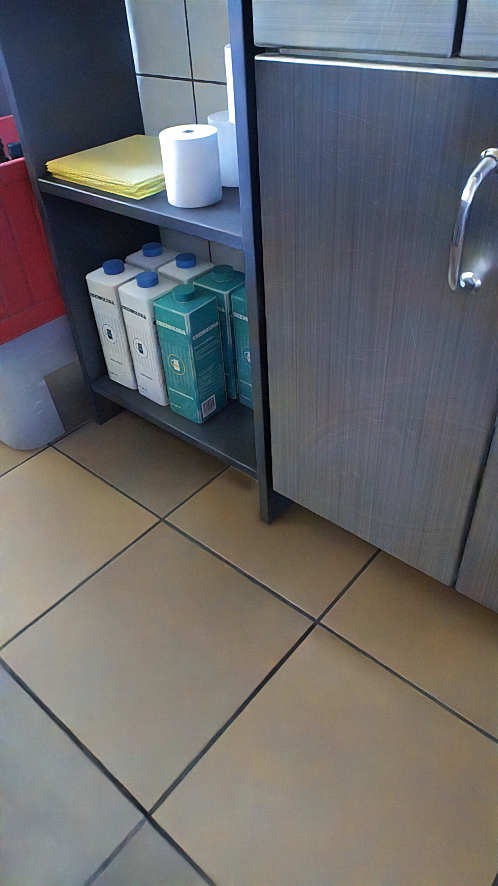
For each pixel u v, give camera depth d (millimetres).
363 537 826
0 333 998
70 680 784
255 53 580
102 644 822
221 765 694
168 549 943
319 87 538
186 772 691
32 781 692
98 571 917
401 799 658
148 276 959
